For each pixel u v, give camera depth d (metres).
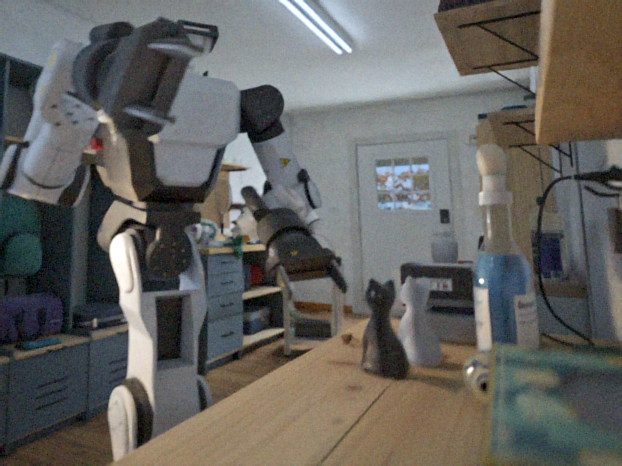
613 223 0.516
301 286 5.870
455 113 5.224
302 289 5.860
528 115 1.406
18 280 2.739
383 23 3.396
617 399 0.267
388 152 5.535
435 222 5.200
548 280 1.342
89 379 2.464
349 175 5.712
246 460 0.352
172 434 0.396
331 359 0.621
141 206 1.067
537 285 1.323
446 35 1.685
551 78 0.344
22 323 2.348
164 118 0.411
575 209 1.449
